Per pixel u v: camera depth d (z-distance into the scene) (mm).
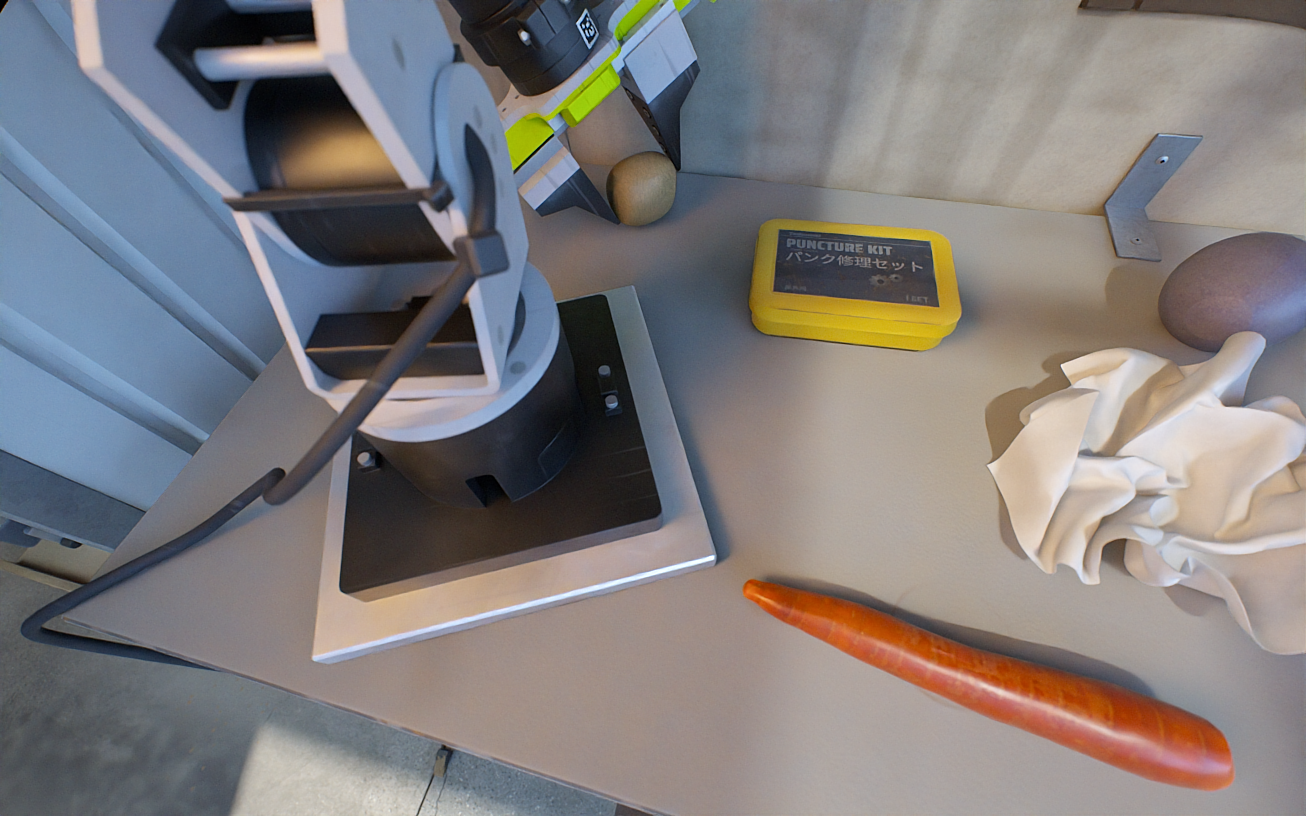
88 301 343
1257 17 263
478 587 231
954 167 364
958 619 225
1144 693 206
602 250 364
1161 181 337
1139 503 231
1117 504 218
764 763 201
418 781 916
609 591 236
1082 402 232
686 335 319
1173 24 277
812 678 216
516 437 203
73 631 1093
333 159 143
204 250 404
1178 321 273
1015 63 307
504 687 221
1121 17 280
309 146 142
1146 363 257
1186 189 340
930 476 261
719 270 347
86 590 248
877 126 354
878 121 352
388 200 143
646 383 285
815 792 196
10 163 305
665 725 210
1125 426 261
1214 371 237
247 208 144
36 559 1166
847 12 307
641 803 197
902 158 368
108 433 366
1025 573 233
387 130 123
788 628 227
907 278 293
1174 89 299
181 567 258
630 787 200
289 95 143
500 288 178
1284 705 202
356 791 913
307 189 142
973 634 221
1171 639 216
